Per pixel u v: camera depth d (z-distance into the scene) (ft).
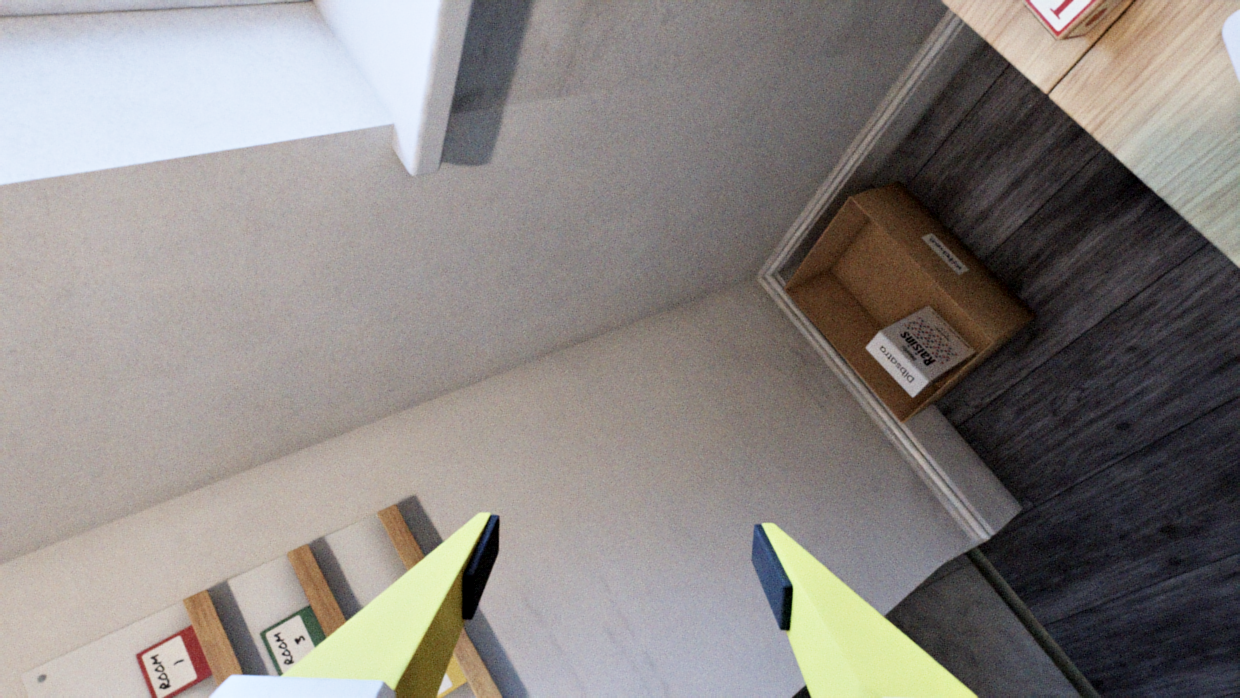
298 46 2.191
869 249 4.850
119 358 2.259
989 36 1.598
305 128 2.018
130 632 2.735
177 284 2.156
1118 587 4.290
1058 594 4.595
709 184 3.586
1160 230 3.579
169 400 2.555
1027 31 1.539
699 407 4.269
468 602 0.464
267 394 2.866
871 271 4.891
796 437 4.383
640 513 3.763
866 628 0.395
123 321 2.150
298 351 2.760
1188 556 3.946
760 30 2.808
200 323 2.341
